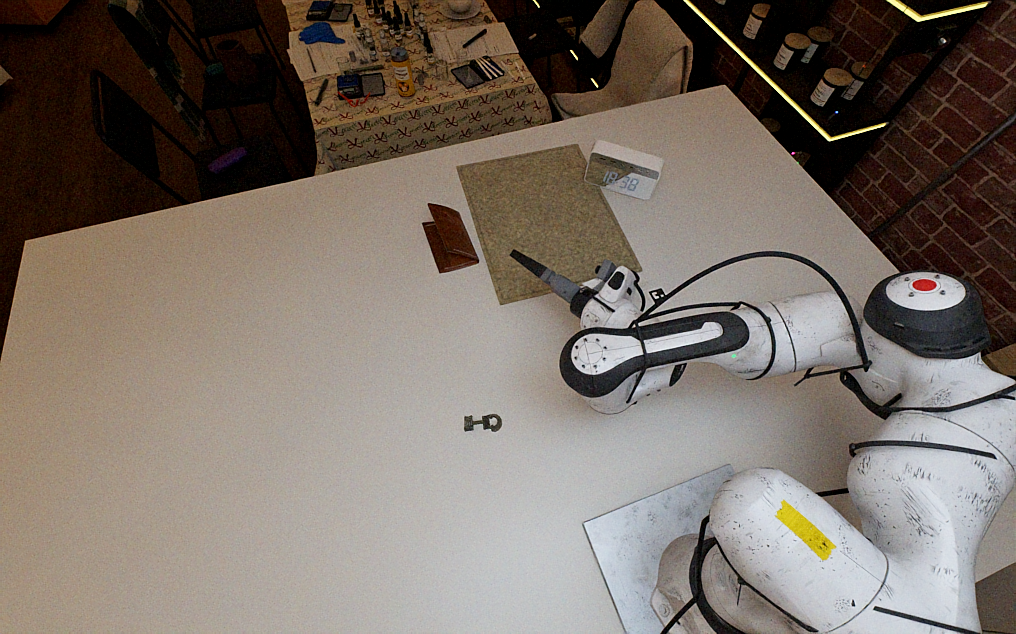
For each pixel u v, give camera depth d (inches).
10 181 90.57
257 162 69.67
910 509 16.45
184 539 29.33
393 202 43.94
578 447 32.75
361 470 31.66
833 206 44.87
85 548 28.97
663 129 50.01
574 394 34.72
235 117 101.36
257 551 29.08
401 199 44.15
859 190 64.04
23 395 33.79
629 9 69.02
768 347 24.07
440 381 35.01
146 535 29.40
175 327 36.83
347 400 34.12
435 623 27.40
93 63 109.94
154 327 36.79
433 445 32.61
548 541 29.71
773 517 16.12
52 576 28.18
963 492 16.00
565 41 87.39
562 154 47.48
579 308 30.52
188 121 80.21
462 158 47.12
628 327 25.67
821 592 15.14
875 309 20.80
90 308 37.53
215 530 29.63
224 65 73.98
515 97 63.16
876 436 18.94
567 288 30.21
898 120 56.68
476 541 29.62
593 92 78.64
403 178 45.54
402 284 39.32
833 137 54.95
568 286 30.18
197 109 75.96
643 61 66.47
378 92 60.16
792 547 15.60
